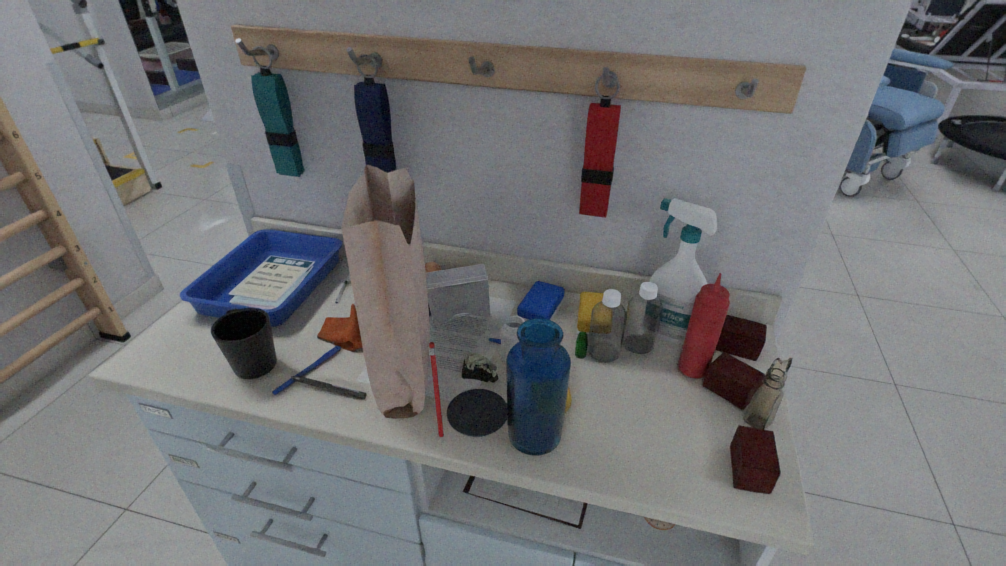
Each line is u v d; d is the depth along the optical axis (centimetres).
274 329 104.3
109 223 221.9
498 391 92.0
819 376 211.5
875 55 79.3
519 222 110.9
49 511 161.3
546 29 88.6
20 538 154.5
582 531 96.1
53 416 190.4
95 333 222.7
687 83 86.4
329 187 118.1
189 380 93.1
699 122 90.9
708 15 81.7
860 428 190.8
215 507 118.0
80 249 198.3
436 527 98.5
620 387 93.1
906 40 480.7
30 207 188.1
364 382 93.2
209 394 90.6
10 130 170.6
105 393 199.4
